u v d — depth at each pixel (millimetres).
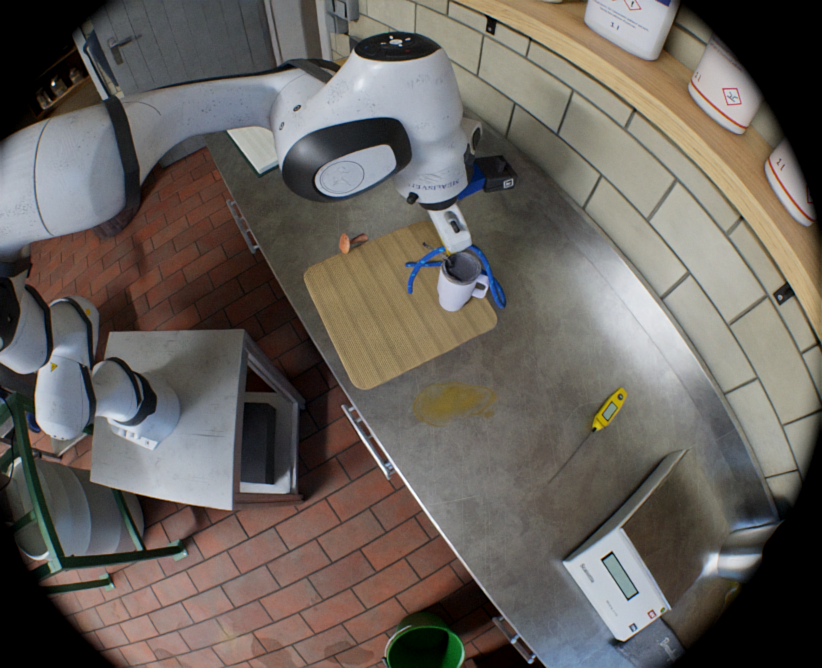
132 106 228
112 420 709
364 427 1518
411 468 607
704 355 586
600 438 618
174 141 308
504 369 672
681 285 578
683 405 635
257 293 1750
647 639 421
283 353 1639
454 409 644
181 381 833
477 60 708
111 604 1116
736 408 539
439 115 295
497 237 781
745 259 421
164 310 1719
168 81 1622
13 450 695
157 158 292
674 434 613
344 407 757
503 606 508
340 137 282
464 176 382
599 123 555
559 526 560
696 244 504
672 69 312
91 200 220
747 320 456
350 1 868
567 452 611
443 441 624
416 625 1023
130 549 1194
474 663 1053
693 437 607
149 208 1995
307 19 1889
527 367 673
